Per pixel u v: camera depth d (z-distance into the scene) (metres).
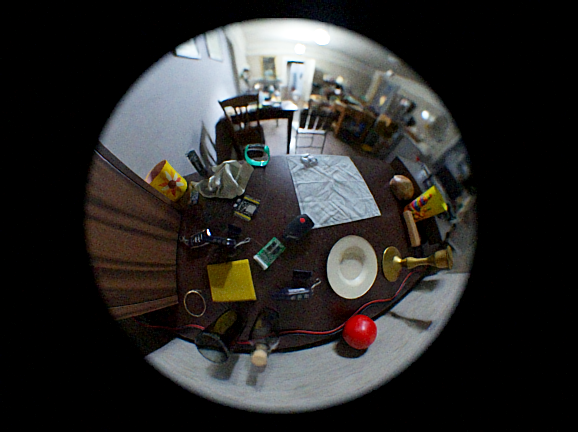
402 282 0.146
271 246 0.186
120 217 0.058
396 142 0.962
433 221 0.146
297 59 1.889
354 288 0.145
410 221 0.180
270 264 0.180
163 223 0.150
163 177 0.160
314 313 0.143
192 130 0.482
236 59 0.846
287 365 0.081
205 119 0.604
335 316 0.137
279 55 1.707
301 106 3.004
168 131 0.292
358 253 0.178
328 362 0.072
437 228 0.131
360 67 1.634
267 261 0.177
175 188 0.204
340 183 0.252
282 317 0.141
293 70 3.759
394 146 1.046
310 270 0.175
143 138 0.170
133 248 0.075
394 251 0.170
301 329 0.130
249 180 0.253
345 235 0.200
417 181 0.194
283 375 0.060
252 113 0.799
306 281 0.167
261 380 0.050
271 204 0.226
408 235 0.184
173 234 0.175
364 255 0.171
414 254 0.170
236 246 0.180
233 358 0.090
